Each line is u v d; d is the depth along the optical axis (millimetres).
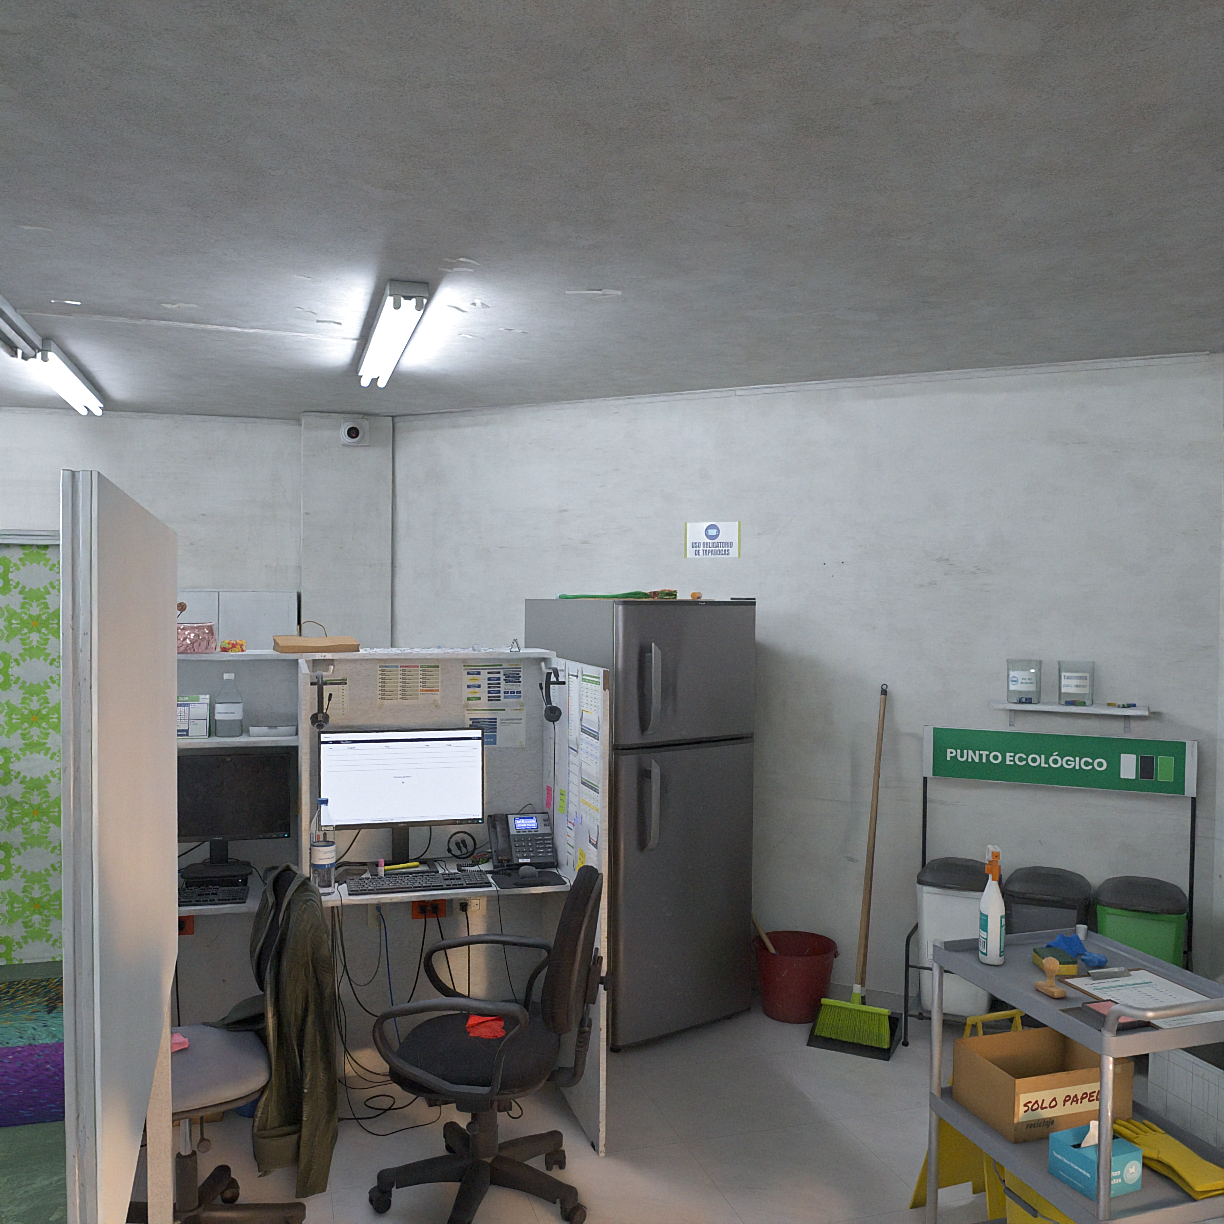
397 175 2294
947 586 4273
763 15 1642
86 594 1135
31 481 5226
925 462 4305
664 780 3980
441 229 2637
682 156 2184
